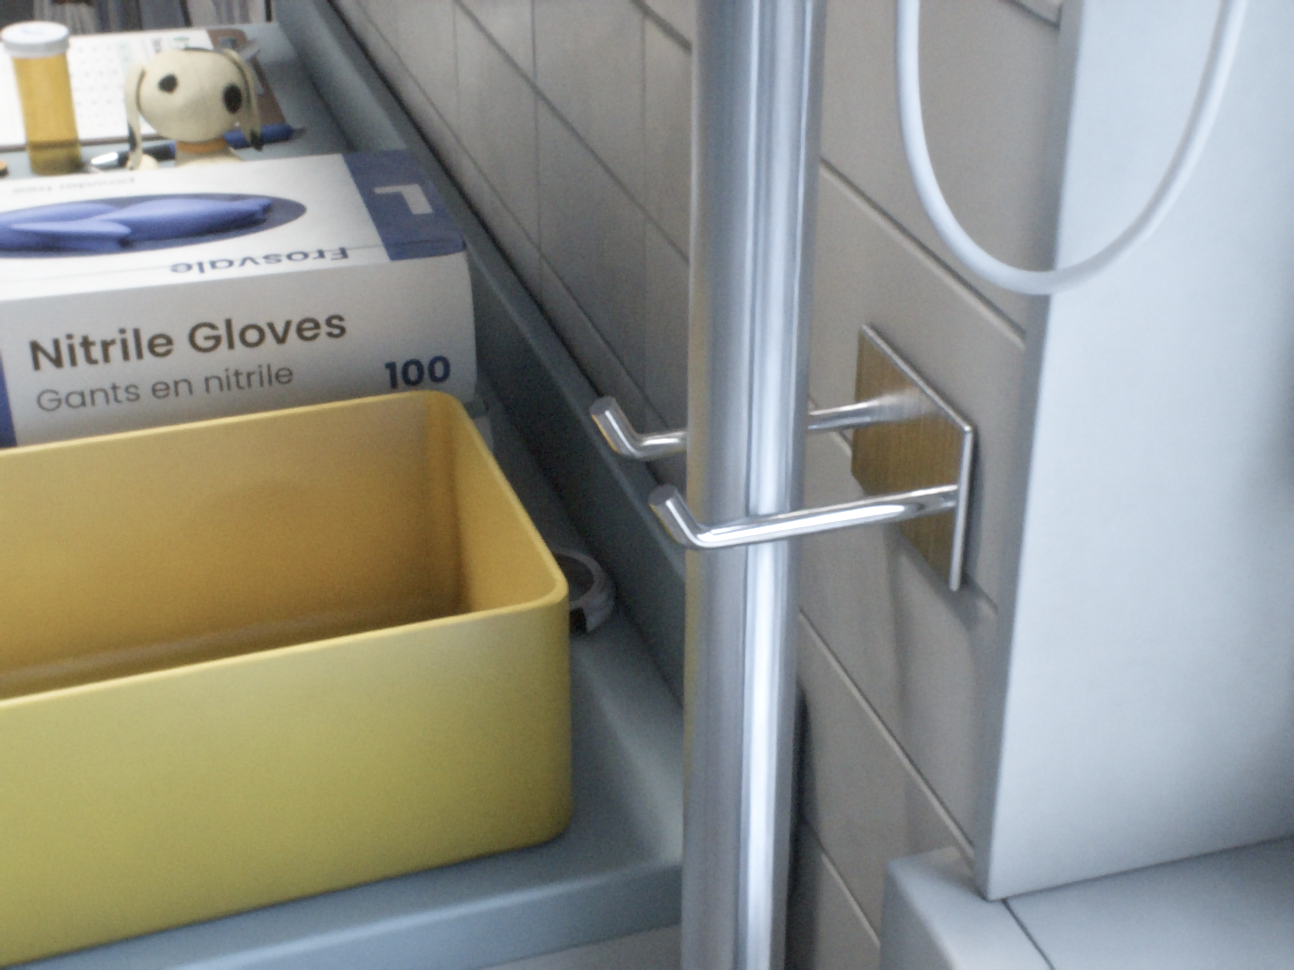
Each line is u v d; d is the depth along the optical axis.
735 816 0.582
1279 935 0.550
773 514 0.522
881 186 0.555
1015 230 0.484
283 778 0.644
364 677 0.637
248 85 1.200
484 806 0.677
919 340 0.547
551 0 0.851
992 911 0.555
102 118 1.340
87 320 0.756
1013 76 0.474
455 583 0.818
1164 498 0.509
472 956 0.681
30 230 0.780
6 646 0.770
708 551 0.517
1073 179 0.455
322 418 0.770
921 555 0.558
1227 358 0.494
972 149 0.500
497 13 0.945
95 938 0.648
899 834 0.617
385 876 0.678
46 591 0.765
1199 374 0.494
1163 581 0.522
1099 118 0.450
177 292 0.761
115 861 0.637
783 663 0.562
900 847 0.618
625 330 0.821
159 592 0.781
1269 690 0.553
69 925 0.643
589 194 0.841
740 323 0.506
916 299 0.545
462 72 1.035
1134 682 0.536
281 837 0.655
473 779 0.670
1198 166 0.465
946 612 0.557
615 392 0.849
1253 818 0.576
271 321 0.776
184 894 0.652
